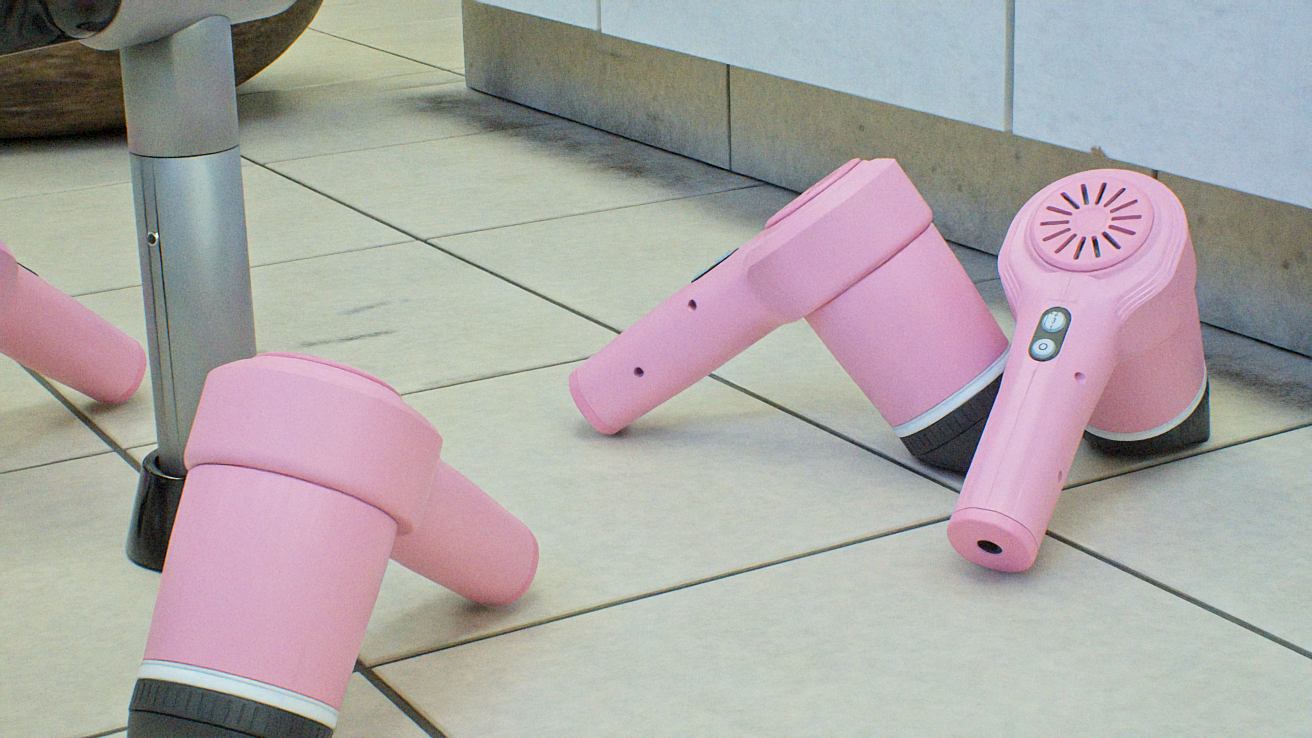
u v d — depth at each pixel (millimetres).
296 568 716
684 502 996
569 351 1223
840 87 1315
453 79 2064
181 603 717
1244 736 764
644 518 979
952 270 1005
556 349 1228
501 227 1510
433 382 1176
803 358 1199
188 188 898
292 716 712
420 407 1136
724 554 936
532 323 1278
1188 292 958
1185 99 1066
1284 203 1166
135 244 1487
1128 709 787
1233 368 1162
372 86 2041
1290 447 1043
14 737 789
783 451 1057
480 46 1972
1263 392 1122
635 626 868
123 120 1815
